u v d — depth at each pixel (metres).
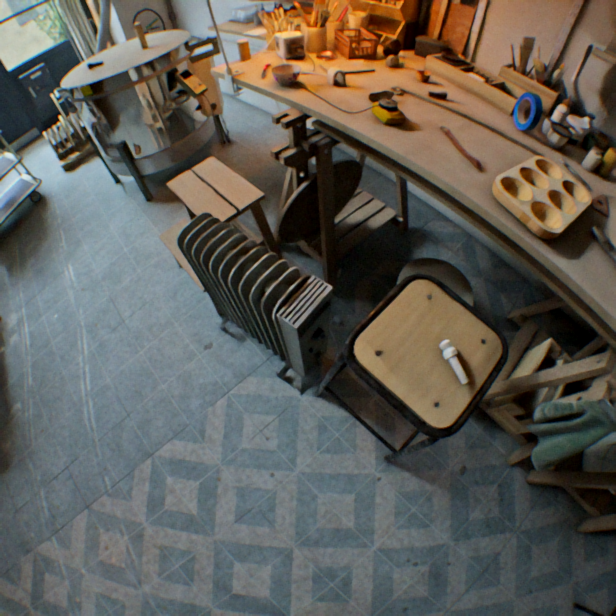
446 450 1.106
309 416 1.196
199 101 1.525
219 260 0.821
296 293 0.768
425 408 0.628
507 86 0.800
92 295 1.487
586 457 0.891
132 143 1.426
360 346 0.698
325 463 1.109
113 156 1.504
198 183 1.118
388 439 1.142
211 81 1.466
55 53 2.054
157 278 1.517
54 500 1.000
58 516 0.968
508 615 0.755
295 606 0.848
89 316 1.428
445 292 0.763
